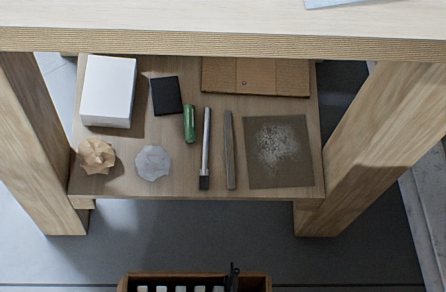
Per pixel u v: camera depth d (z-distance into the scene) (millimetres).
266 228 1290
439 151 1141
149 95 1071
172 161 1031
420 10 476
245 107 1077
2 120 719
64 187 976
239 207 1302
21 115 707
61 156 946
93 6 454
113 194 1002
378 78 772
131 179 1014
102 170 993
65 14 450
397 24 469
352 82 1431
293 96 1086
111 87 1022
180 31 453
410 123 742
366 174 917
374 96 787
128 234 1263
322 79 1428
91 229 1260
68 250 1241
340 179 943
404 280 1271
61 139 943
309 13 467
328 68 1440
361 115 840
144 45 471
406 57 492
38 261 1229
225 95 1083
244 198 1023
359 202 1055
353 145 876
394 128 756
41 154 824
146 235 1265
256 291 1098
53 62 1392
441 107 700
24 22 445
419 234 1094
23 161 848
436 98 678
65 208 1067
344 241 1292
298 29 461
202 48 476
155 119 1056
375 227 1308
